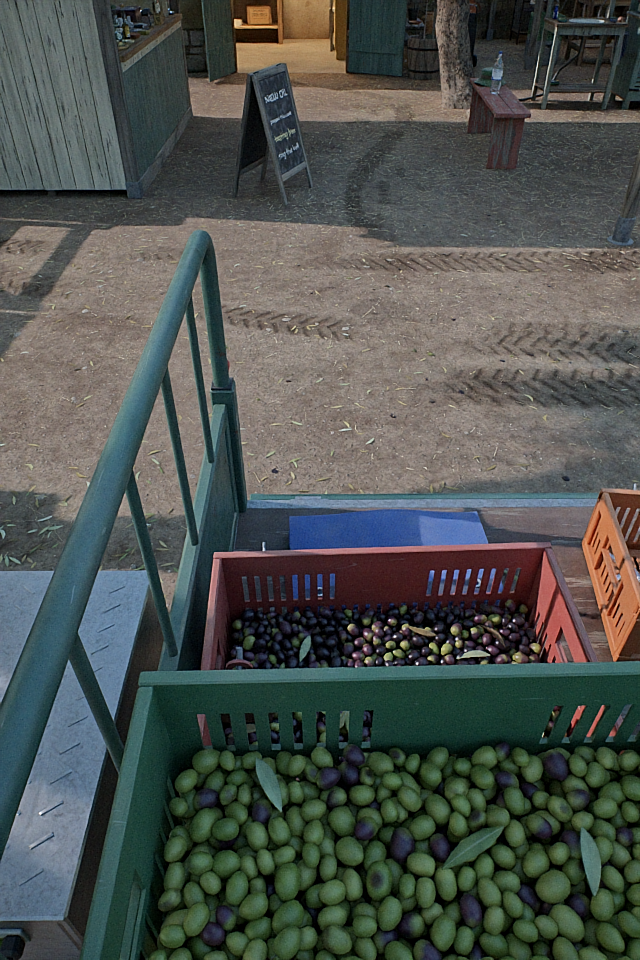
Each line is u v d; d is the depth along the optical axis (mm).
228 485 1364
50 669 449
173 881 489
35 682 437
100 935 384
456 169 5642
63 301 3715
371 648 1019
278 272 4016
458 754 594
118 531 2328
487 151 6066
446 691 526
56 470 2585
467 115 7121
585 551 1387
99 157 4866
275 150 4749
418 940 460
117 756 626
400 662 999
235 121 6940
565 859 497
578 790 536
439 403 2940
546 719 558
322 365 3187
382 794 542
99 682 986
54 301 3714
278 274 3994
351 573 1035
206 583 1100
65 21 4328
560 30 6893
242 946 458
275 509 1514
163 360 766
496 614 1067
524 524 1478
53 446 2701
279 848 502
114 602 1101
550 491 2493
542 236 4471
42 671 444
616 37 7223
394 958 448
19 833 824
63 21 4327
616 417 2861
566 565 1385
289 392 3008
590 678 519
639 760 560
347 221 4685
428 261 4142
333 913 470
